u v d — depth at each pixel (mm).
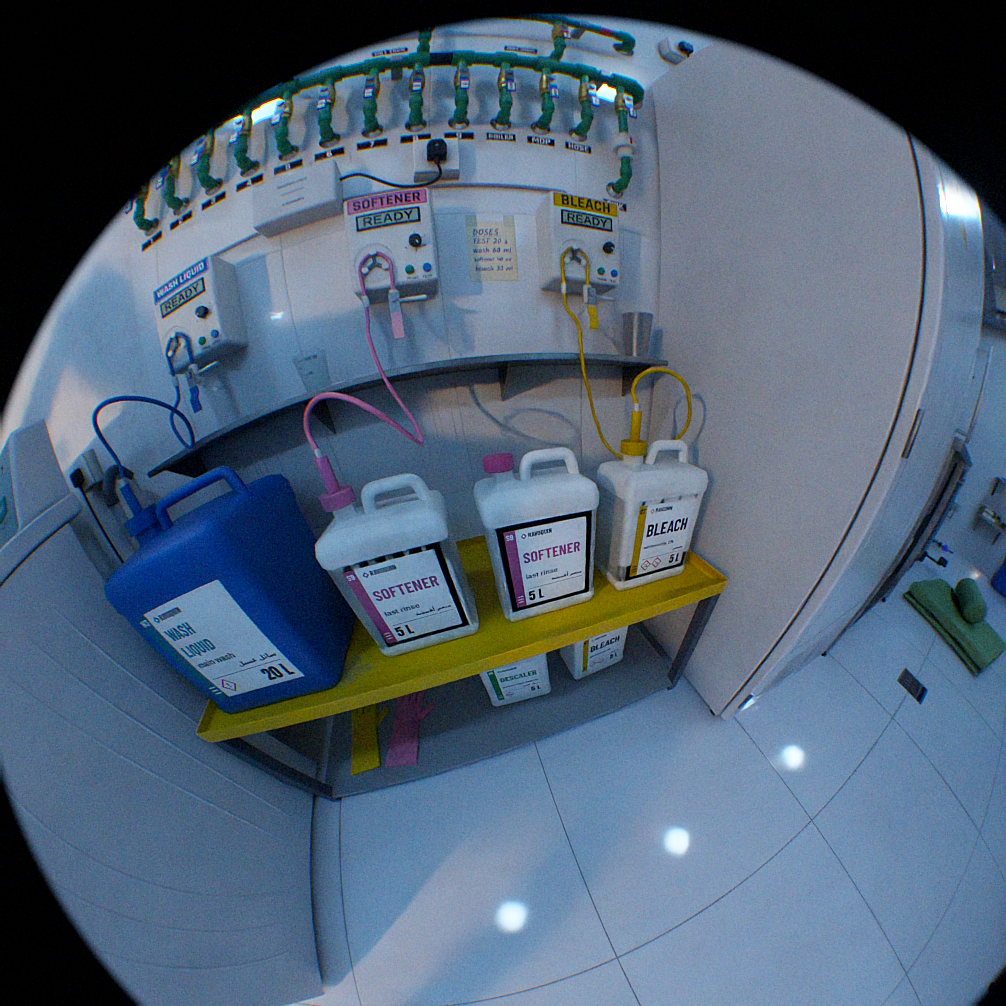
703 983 284
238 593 252
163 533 211
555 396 586
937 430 231
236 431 319
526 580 463
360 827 556
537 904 455
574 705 792
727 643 653
